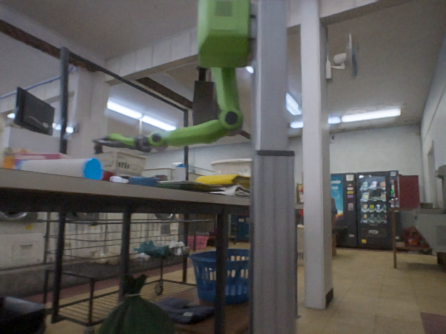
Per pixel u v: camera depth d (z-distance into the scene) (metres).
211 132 1.103
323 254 2.502
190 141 1.116
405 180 4.441
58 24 3.511
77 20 3.432
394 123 7.361
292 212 0.833
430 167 5.940
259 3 0.926
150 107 6.543
